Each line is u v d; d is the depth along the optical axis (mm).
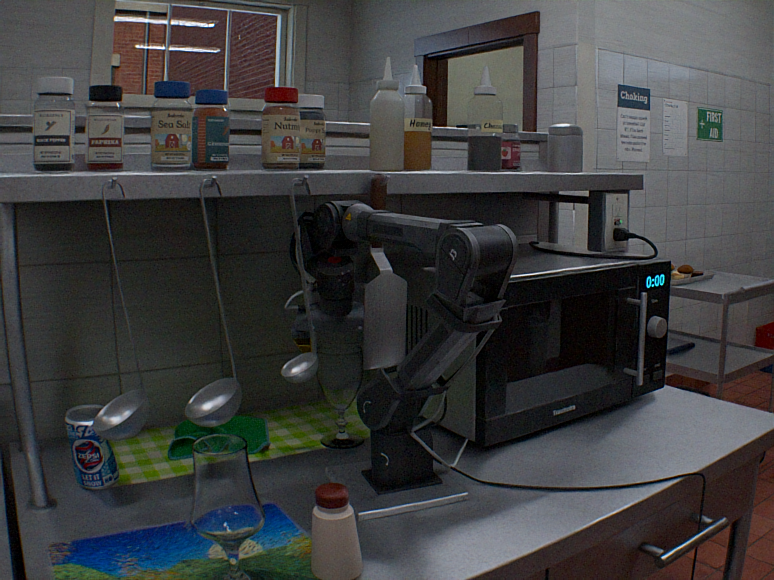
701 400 1375
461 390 1154
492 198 1646
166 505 853
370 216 951
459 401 1160
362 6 4993
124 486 890
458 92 5830
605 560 948
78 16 3848
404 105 1208
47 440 1003
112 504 829
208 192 914
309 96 1178
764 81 4584
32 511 761
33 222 1008
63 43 3803
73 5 3818
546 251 1484
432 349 874
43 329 1023
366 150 1423
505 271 861
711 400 1373
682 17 3926
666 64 3840
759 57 4530
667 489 985
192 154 1076
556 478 1022
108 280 1099
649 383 1384
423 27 4380
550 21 3497
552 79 3501
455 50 4119
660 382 1409
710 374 2719
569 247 1582
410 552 796
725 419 1259
